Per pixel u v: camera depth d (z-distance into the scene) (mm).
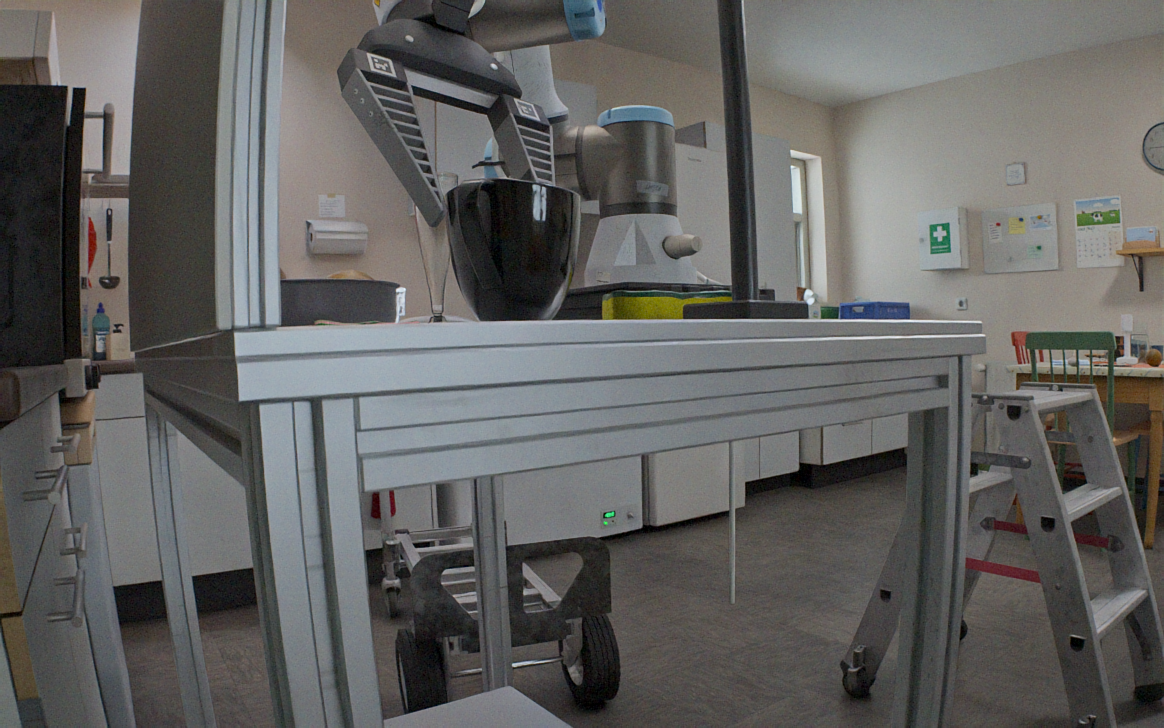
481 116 3232
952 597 640
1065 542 1355
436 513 2916
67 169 1127
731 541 978
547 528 3177
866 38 3843
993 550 2900
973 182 4368
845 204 5192
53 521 841
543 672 2025
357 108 440
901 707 656
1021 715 1565
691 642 2205
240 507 2471
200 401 440
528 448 367
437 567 1578
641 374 395
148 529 2283
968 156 4374
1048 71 3858
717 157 3620
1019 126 4065
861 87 4704
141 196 696
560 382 378
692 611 2470
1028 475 1423
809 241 5267
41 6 2380
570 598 1691
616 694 1778
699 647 2164
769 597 2565
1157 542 2742
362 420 318
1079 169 3793
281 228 3064
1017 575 1478
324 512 312
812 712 1714
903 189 4793
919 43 3859
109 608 1236
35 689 490
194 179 322
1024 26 3465
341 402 312
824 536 3318
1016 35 3599
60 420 1179
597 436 392
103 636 1224
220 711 1721
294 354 294
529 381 355
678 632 2290
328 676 319
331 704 320
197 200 312
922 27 3627
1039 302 4088
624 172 824
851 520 3576
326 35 3112
